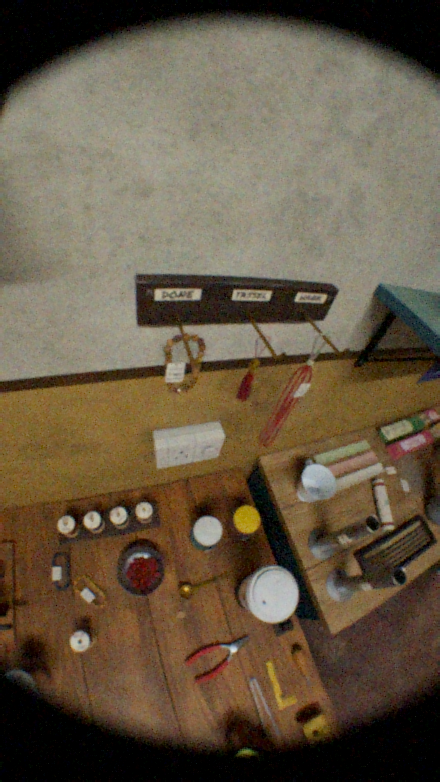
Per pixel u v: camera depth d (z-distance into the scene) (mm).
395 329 453
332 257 291
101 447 436
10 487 443
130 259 224
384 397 699
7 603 375
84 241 197
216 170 189
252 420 534
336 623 451
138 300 239
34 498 507
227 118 160
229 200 211
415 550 580
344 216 253
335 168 210
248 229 237
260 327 343
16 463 392
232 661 412
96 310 249
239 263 263
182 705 342
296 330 370
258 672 403
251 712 349
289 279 298
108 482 549
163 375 353
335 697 830
